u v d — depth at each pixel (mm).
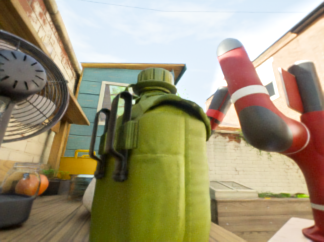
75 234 222
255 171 3501
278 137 479
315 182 519
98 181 196
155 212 116
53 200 475
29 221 280
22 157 871
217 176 3304
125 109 169
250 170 3485
